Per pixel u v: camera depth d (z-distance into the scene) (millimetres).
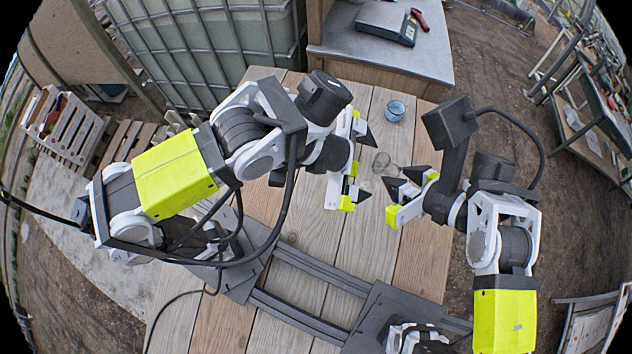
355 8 901
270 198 656
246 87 234
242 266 540
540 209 1425
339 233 622
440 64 776
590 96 982
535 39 2319
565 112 1440
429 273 580
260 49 850
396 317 464
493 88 1841
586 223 1355
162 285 568
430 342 320
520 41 2229
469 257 229
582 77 1048
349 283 547
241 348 517
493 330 160
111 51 878
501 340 151
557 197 1459
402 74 787
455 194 306
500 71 1941
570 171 1544
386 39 819
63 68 1063
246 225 584
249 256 247
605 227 1312
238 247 529
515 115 1738
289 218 637
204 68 1018
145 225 197
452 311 1227
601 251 1230
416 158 694
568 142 1302
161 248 271
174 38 838
